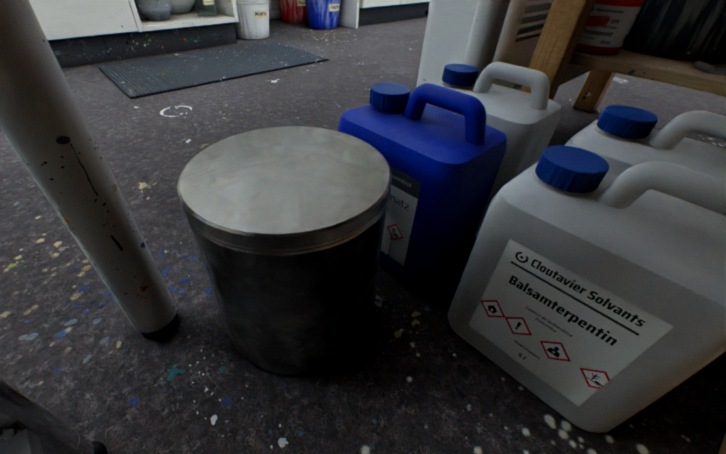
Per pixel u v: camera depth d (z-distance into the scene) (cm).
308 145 33.8
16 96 20.9
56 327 40.8
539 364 32.7
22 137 22.4
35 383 35.5
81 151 24.8
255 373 36.9
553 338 30.3
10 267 48.2
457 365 38.1
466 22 72.9
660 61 61.2
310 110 97.8
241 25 168.8
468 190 37.5
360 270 29.7
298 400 34.8
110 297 44.5
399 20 233.4
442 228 38.8
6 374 36.1
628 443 32.2
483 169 37.4
